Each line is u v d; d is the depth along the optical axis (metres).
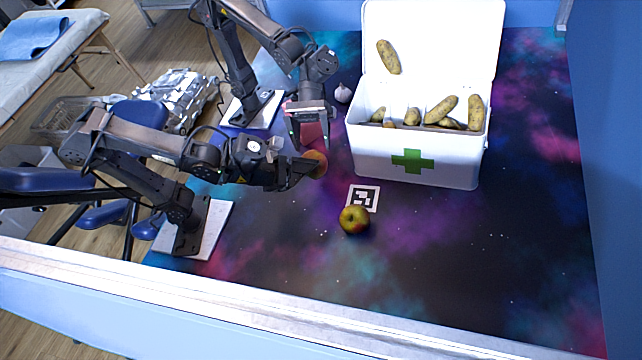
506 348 0.259
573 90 1.119
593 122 0.929
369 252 0.954
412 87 1.045
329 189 1.092
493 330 0.798
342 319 0.292
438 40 0.985
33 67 2.267
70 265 0.380
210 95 2.946
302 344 0.286
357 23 1.501
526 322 0.795
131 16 4.012
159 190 0.937
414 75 1.011
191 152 0.838
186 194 0.995
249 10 0.957
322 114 0.926
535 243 0.888
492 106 1.158
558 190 0.955
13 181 1.327
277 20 1.586
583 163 0.972
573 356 0.249
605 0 0.928
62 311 0.506
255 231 1.056
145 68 3.356
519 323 0.796
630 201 0.701
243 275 0.984
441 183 1.017
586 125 0.977
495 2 0.902
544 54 1.246
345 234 0.997
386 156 0.999
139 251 2.203
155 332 0.429
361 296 0.893
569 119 1.076
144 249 2.205
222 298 0.328
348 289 0.909
